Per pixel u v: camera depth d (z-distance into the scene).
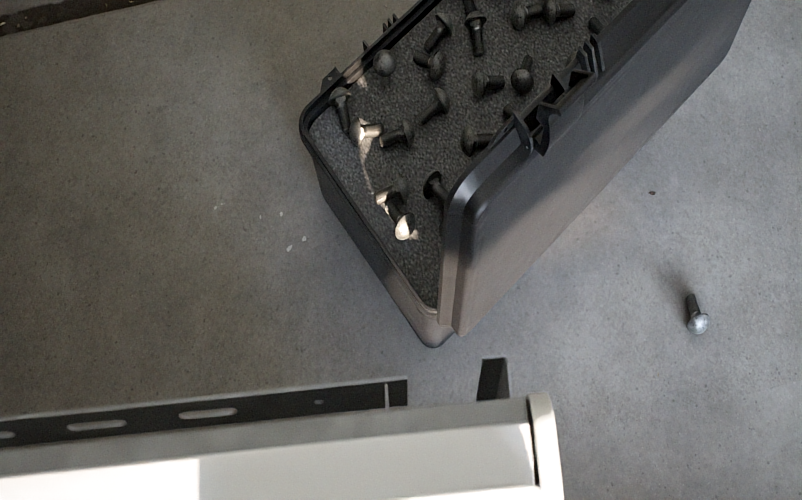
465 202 0.882
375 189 1.224
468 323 1.092
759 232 1.337
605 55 0.920
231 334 1.303
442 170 1.231
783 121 1.392
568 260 1.329
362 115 1.258
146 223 1.358
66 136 1.404
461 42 1.291
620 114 1.022
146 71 1.437
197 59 1.442
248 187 1.373
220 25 1.461
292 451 0.513
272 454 0.512
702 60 1.146
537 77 1.272
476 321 1.114
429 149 1.241
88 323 1.312
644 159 1.376
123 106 1.419
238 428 0.531
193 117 1.411
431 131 1.249
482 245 0.943
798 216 1.344
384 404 0.639
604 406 1.263
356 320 1.306
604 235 1.340
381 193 1.205
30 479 0.510
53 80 1.435
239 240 1.347
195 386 1.281
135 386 1.282
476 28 1.275
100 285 1.329
